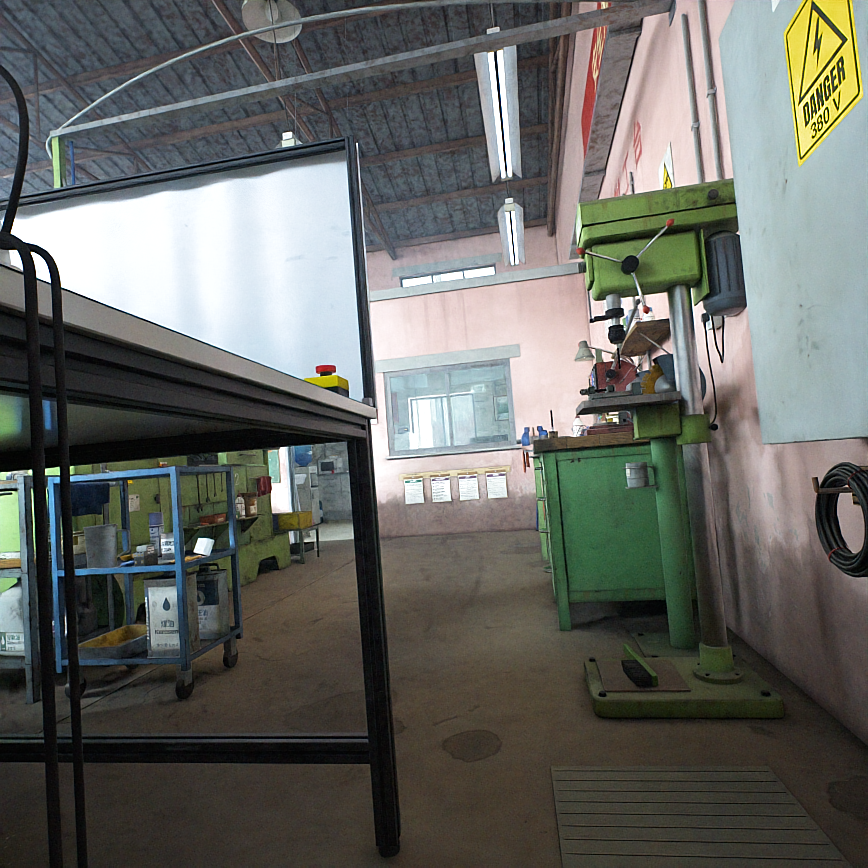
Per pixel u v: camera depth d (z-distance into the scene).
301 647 2.444
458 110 7.289
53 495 2.043
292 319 1.202
